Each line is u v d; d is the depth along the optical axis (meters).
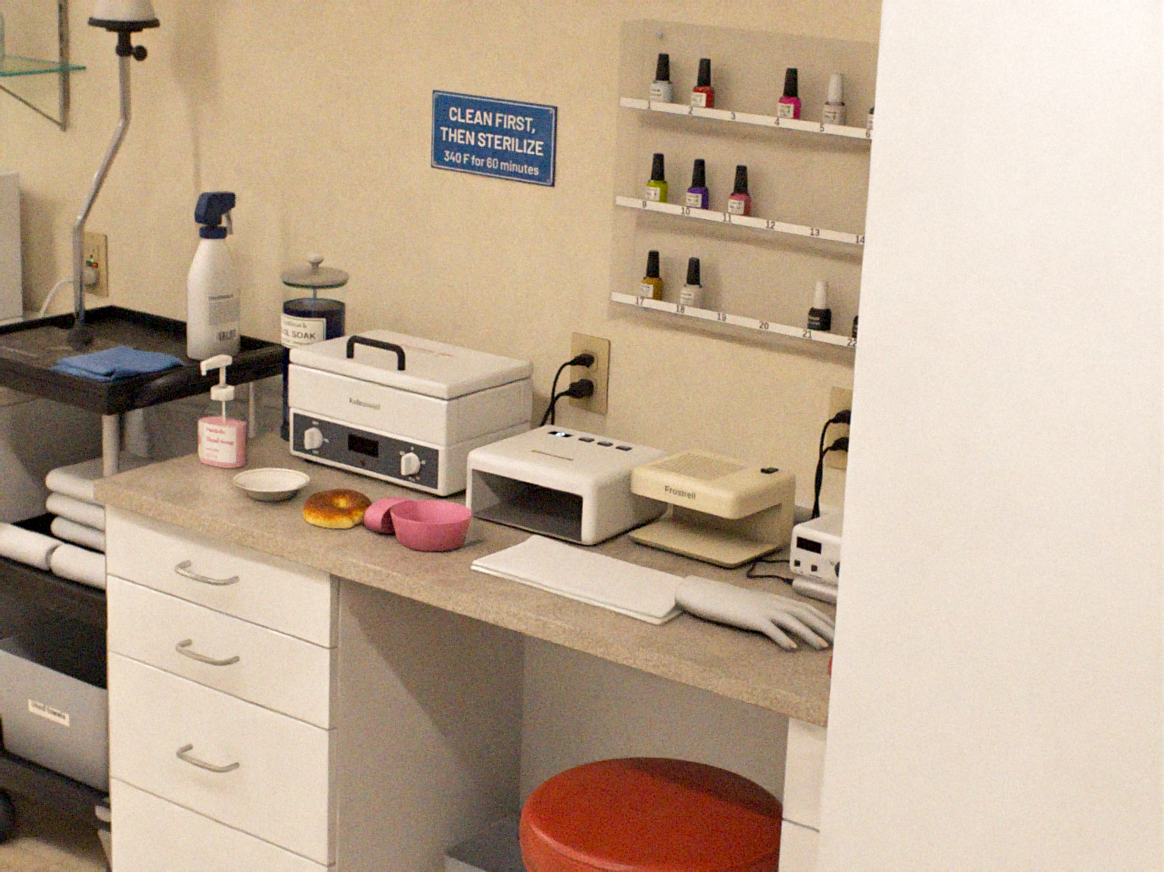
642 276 3.193
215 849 3.196
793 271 3.036
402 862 3.194
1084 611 1.123
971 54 1.105
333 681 2.991
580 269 3.258
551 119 3.232
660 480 2.926
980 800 1.184
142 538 3.160
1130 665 1.112
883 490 1.186
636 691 3.223
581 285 3.263
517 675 3.337
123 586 3.206
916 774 1.207
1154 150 1.053
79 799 3.531
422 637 3.129
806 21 2.948
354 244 3.524
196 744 3.176
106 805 3.492
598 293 3.247
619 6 3.125
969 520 1.156
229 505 3.077
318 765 3.028
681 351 3.176
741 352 3.114
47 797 3.581
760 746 3.105
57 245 3.963
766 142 3.022
